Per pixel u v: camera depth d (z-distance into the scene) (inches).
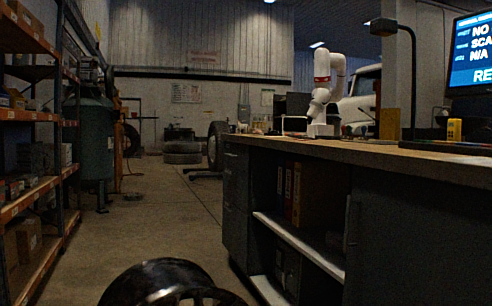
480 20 39.03
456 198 24.13
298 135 64.50
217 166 244.99
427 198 27.07
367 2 441.82
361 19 518.49
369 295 34.11
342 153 38.92
